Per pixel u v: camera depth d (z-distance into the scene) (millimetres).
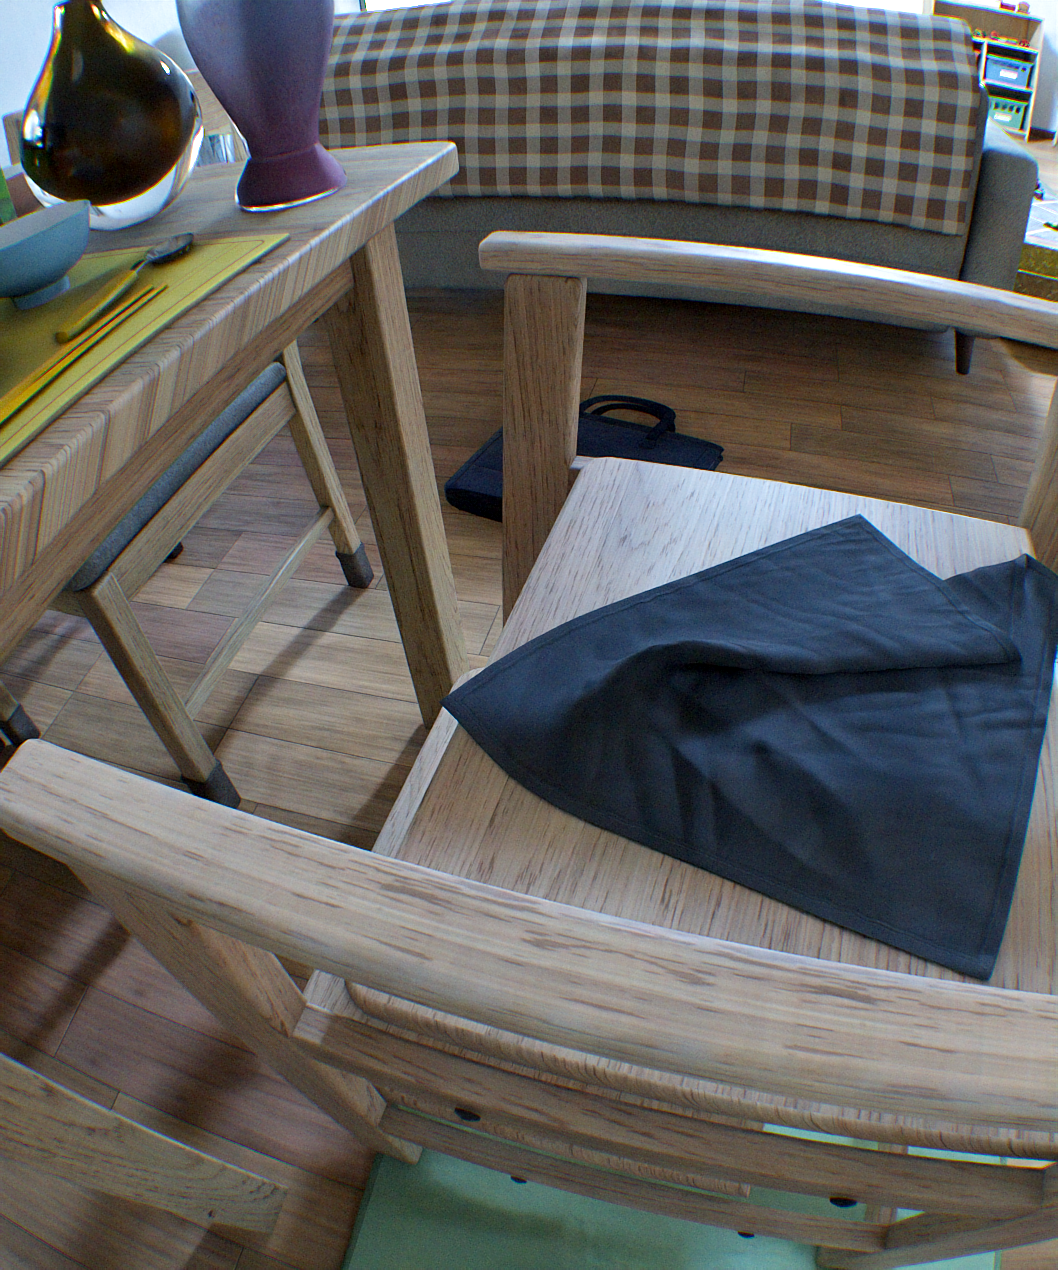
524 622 471
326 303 615
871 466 1476
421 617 946
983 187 1361
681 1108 507
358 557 1264
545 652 453
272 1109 766
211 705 1168
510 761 405
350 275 642
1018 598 450
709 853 362
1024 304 407
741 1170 281
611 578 492
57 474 300
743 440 1550
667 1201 477
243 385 531
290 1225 677
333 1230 675
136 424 343
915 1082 148
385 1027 561
